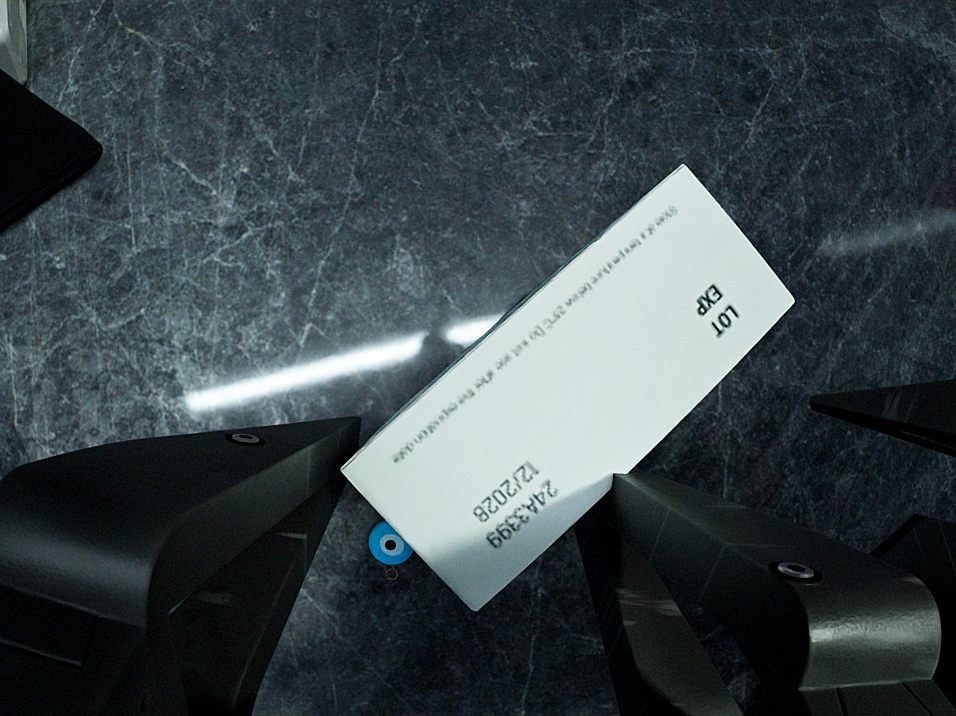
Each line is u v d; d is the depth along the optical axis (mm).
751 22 272
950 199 281
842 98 276
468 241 253
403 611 244
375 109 251
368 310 247
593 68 262
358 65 251
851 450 267
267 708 235
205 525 54
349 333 246
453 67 255
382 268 249
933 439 109
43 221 234
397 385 247
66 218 235
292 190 246
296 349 244
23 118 177
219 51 245
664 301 103
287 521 95
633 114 263
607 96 262
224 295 241
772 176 269
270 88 247
